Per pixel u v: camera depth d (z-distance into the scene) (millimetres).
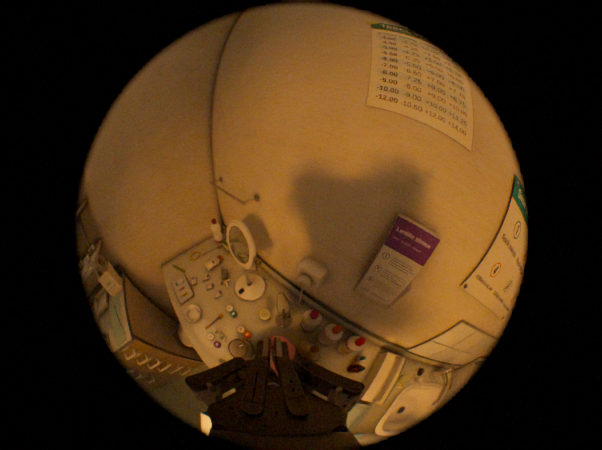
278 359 86
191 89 294
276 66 206
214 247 795
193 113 401
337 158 267
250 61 221
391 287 261
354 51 103
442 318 210
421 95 97
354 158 245
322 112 232
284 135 316
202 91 350
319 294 527
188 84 257
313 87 207
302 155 314
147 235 458
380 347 411
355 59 118
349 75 152
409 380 186
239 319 489
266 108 302
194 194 649
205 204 739
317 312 413
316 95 215
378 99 154
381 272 268
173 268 598
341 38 84
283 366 77
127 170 239
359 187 267
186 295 501
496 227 72
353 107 192
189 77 227
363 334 448
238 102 347
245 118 365
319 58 150
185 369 411
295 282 601
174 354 345
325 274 424
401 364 275
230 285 615
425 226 205
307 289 565
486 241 100
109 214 194
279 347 106
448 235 173
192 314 437
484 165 67
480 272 113
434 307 228
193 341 341
